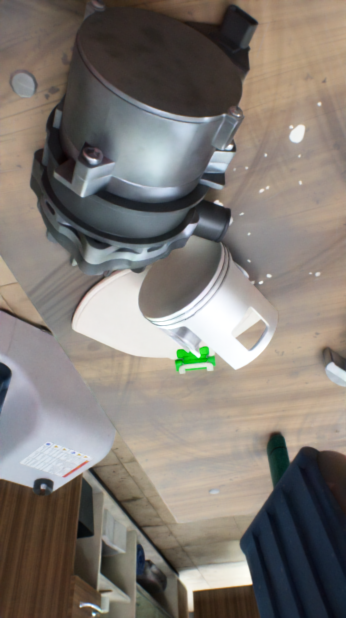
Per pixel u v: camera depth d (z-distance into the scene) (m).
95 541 2.187
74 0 0.233
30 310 1.601
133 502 2.692
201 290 0.282
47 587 1.837
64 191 0.221
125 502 2.689
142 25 0.203
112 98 0.177
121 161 0.196
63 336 0.403
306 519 0.067
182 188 0.217
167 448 0.541
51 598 1.807
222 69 0.206
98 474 2.443
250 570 0.077
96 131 0.191
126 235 0.228
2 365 0.063
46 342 1.613
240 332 0.393
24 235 0.329
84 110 0.189
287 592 0.066
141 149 0.190
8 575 1.905
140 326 0.383
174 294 0.295
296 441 0.539
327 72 0.260
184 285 0.293
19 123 0.274
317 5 0.237
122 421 0.499
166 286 0.305
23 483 1.690
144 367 0.436
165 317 0.290
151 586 3.130
